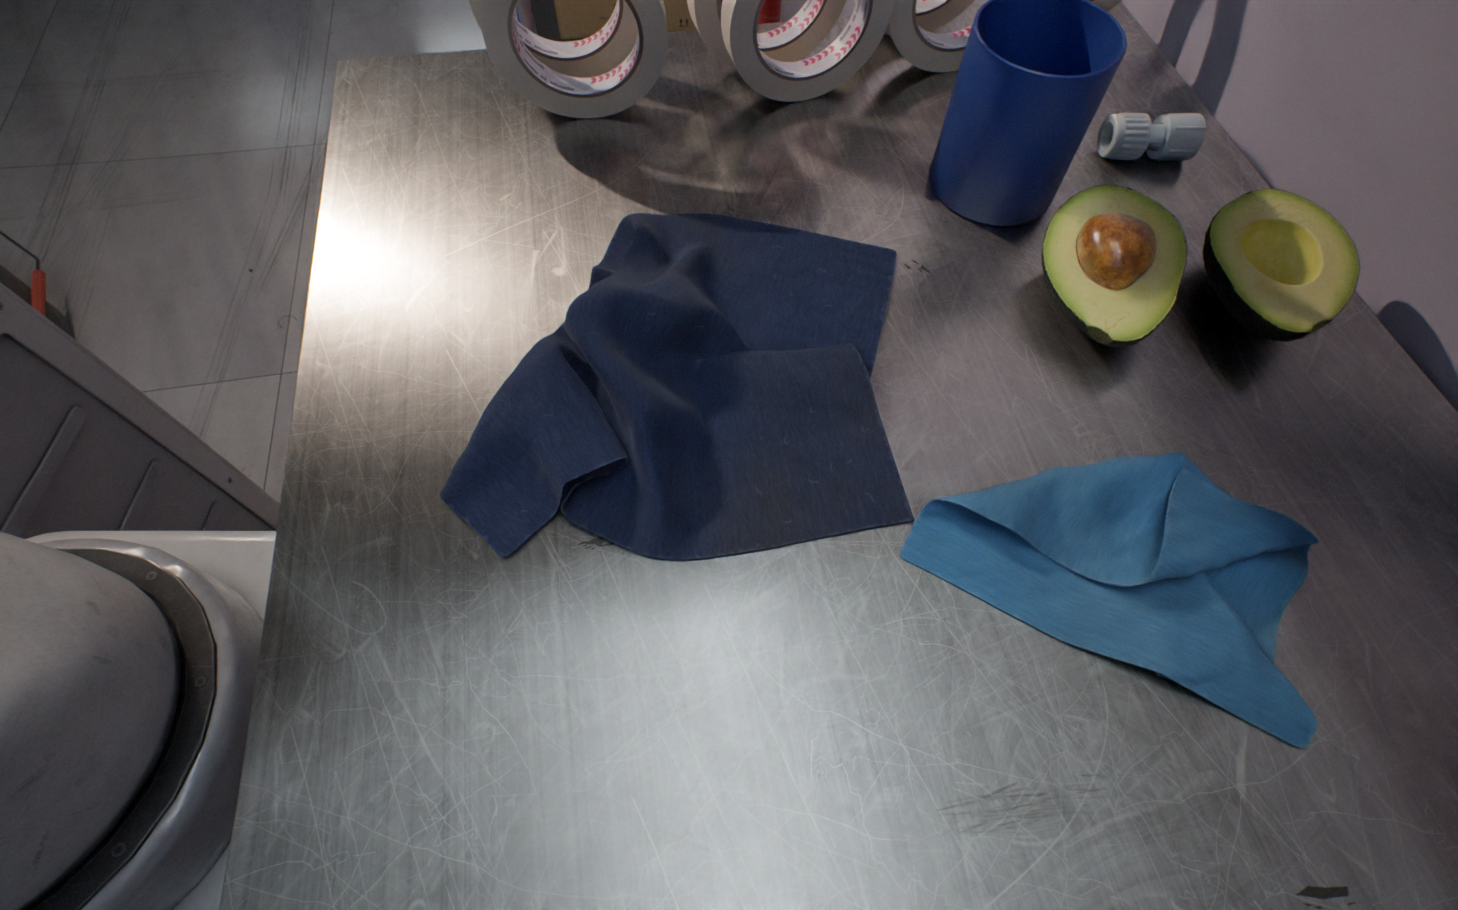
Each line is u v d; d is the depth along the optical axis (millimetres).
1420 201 414
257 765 294
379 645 319
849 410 380
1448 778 302
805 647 322
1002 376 398
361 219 447
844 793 293
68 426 515
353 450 367
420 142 484
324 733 300
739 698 311
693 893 275
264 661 314
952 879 279
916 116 509
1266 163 503
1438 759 306
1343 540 354
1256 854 286
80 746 288
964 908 274
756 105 511
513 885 275
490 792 291
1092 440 379
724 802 291
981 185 434
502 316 412
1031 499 341
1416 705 316
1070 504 343
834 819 288
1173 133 469
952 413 386
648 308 370
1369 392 398
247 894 273
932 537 349
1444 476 373
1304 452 378
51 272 1355
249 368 1259
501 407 357
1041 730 307
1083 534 342
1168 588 328
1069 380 398
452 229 445
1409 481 371
